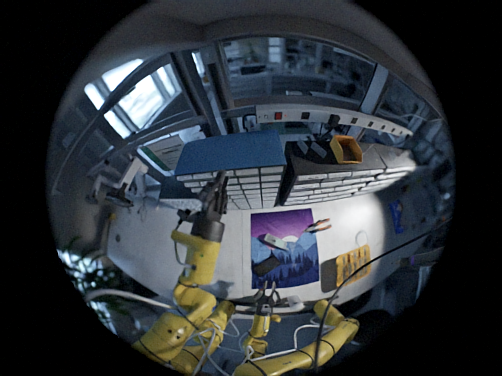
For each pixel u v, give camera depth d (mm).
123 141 391
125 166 1264
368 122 256
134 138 417
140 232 689
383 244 419
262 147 343
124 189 334
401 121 260
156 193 863
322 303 324
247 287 485
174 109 2514
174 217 738
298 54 2102
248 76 2269
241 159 329
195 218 227
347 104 314
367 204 596
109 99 187
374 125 258
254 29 91
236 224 680
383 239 436
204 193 220
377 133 933
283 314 355
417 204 403
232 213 716
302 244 571
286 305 386
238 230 661
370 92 216
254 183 404
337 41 79
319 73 2347
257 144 351
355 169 331
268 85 2498
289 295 430
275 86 2944
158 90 1917
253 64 2126
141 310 562
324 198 601
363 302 327
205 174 331
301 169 359
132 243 636
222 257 587
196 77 237
